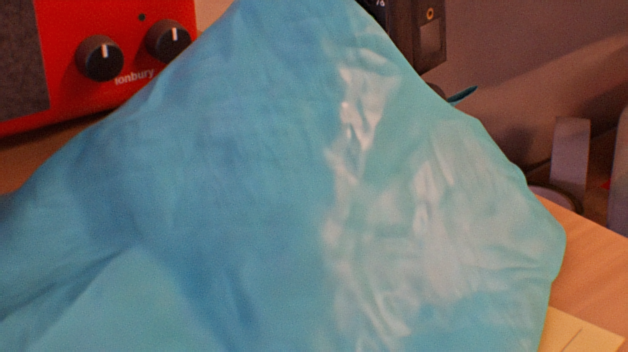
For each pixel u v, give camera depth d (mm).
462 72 1118
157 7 617
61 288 426
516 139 1241
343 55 439
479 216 460
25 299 432
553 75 1251
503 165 483
